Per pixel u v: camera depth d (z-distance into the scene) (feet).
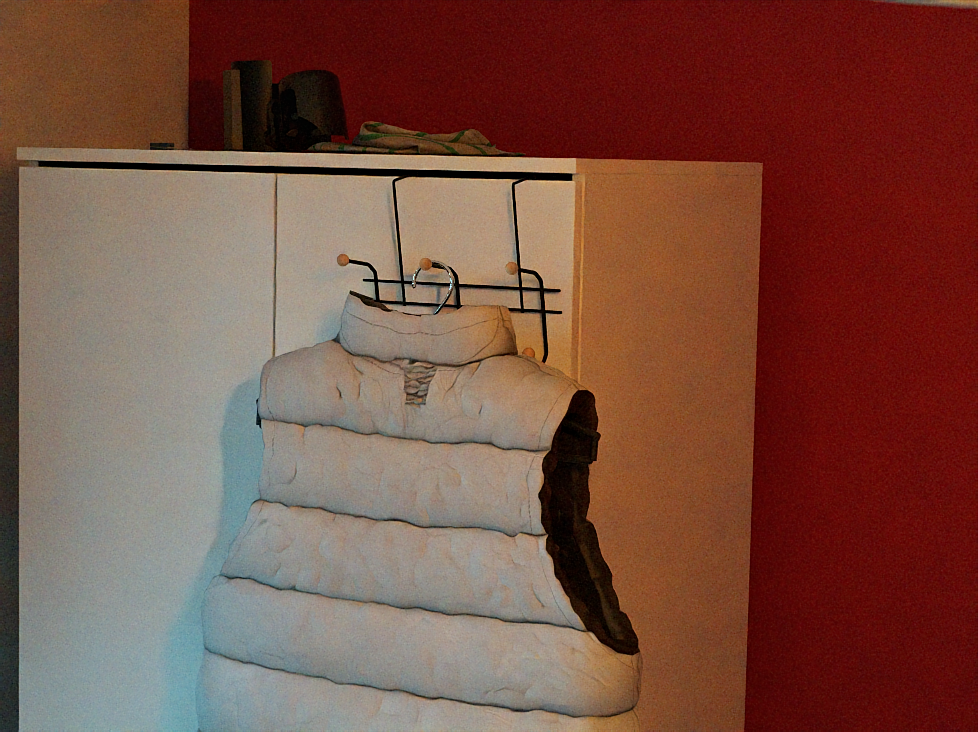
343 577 7.549
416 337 7.425
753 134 9.297
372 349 7.515
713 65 9.366
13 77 9.665
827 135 9.132
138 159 8.453
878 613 9.170
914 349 9.010
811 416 9.257
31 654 8.920
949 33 8.841
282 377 7.653
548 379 7.303
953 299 8.912
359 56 10.259
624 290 7.904
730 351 8.798
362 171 9.900
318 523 7.584
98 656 8.742
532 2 9.781
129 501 8.605
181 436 8.453
